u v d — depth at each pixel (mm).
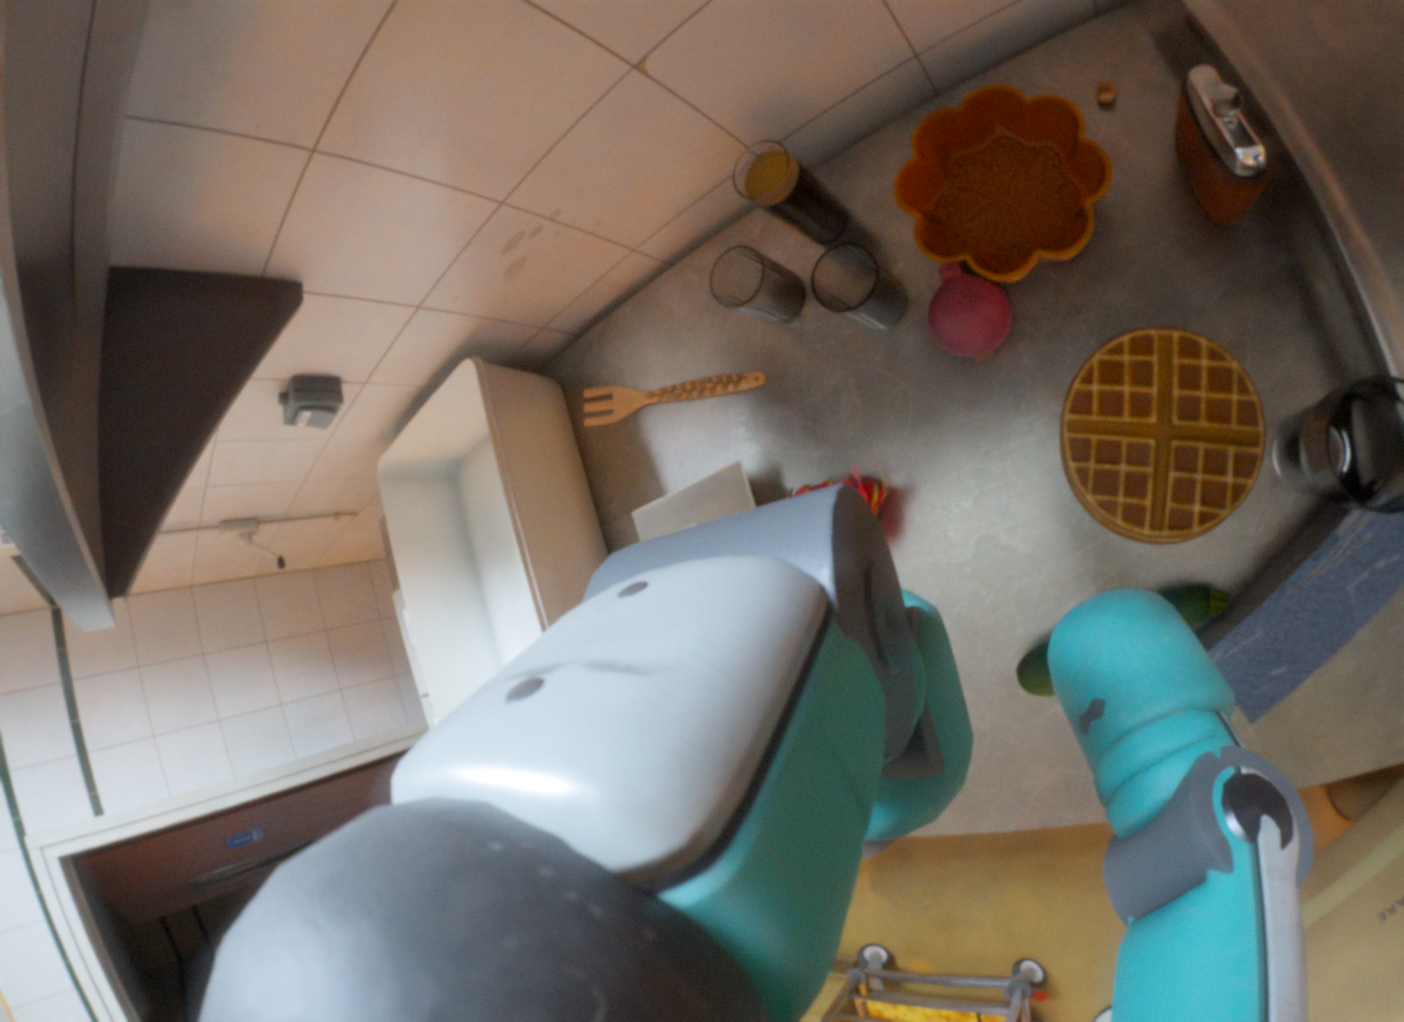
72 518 174
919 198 480
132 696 1128
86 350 335
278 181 364
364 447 963
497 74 355
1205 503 364
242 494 935
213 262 410
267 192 369
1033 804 506
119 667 1118
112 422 334
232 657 1384
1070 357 444
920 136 441
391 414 881
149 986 1998
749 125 495
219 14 202
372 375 741
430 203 473
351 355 672
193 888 1472
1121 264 400
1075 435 421
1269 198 305
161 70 213
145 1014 1715
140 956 2180
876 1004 1511
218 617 1378
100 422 326
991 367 490
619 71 389
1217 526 384
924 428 538
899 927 1719
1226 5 238
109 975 849
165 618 1253
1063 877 1375
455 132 399
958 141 449
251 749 1356
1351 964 244
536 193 513
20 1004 600
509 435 735
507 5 295
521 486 728
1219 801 53
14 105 83
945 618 549
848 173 539
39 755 880
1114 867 66
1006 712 518
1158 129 349
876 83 459
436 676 940
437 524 1018
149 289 367
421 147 401
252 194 362
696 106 453
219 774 1262
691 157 525
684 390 694
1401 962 197
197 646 1310
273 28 234
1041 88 403
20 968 643
